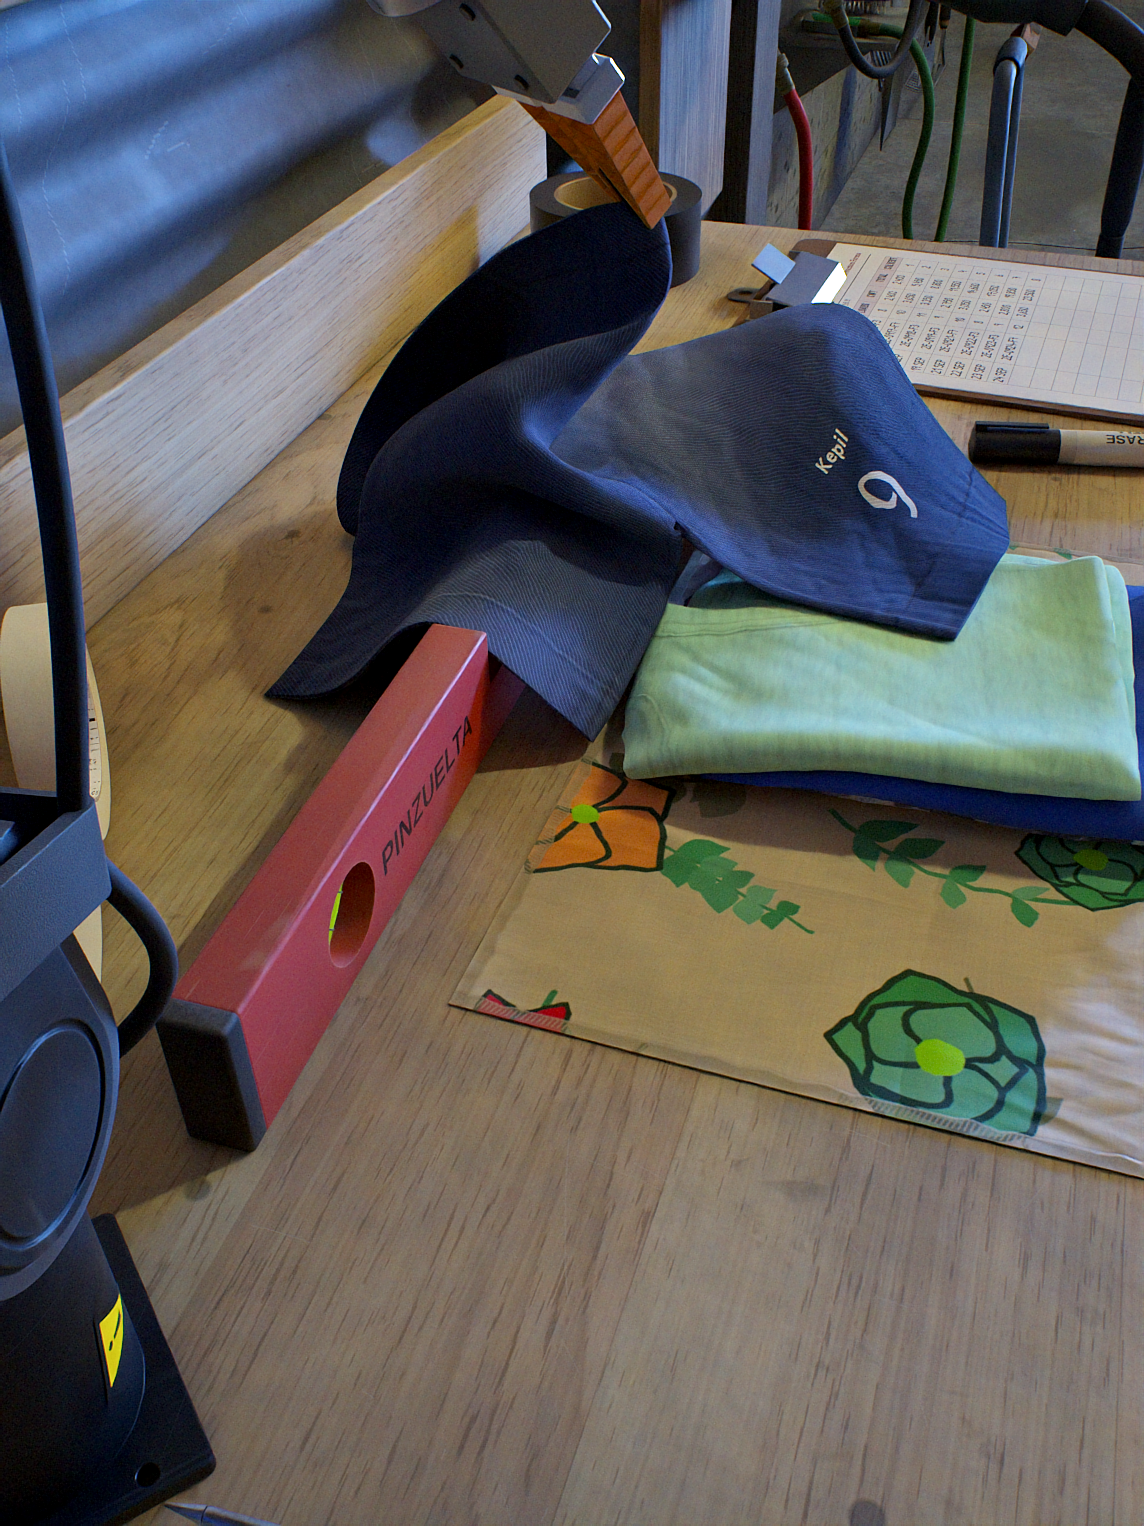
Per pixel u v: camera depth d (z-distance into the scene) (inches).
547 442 22.86
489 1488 13.03
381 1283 14.67
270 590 25.37
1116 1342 14.05
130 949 18.47
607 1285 14.62
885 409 25.78
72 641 9.21
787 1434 13.38
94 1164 11.10
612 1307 14.42
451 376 27.11
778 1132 16.07
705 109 50.78
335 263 30.29
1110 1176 15.55
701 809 20.44
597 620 22.19
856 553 24.00
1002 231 69.59
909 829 20.03
